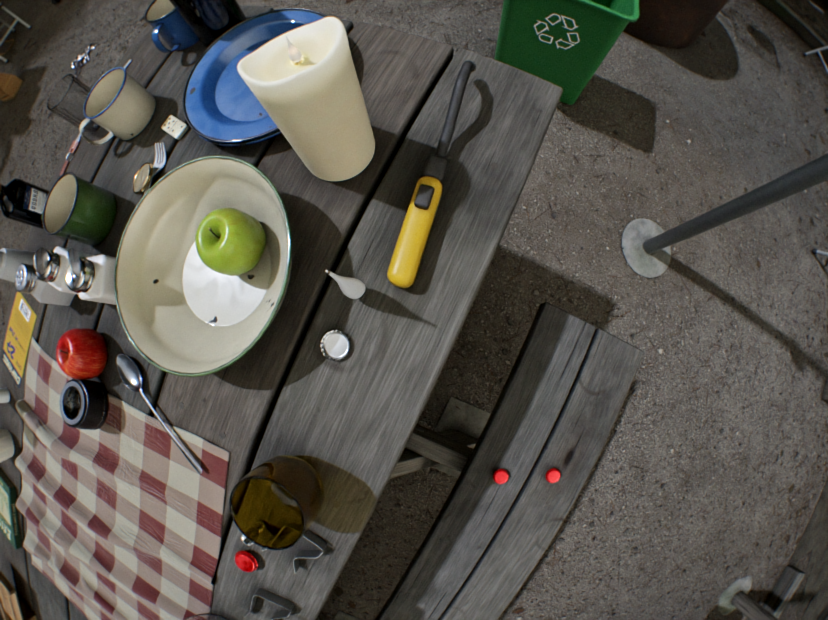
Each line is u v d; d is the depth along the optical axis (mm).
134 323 315
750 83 1146
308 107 238
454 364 1105
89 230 348
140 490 360
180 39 378
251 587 350
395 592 647
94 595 336
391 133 379
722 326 1083
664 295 1098
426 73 384
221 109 379
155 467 362
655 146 1133
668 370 1081
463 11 1193
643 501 1052
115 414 367
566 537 1055
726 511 1030
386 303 367
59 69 1292
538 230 1124
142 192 386
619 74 1157
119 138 386
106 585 350
